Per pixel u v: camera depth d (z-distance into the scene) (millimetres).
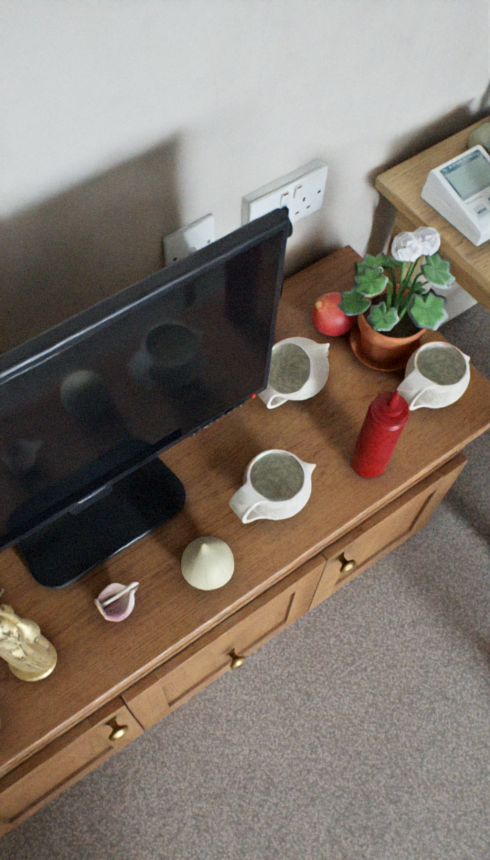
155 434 1016
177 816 1450
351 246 1413
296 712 1544
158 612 1032
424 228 1040
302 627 1627
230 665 1346
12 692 979
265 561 1069
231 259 802
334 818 1454
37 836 1430
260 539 1085
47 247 939
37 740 953
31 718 965
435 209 1206
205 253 787
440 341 1255
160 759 1498
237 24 857
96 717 1149
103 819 1446
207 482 1126
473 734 1530
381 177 1237
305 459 1147
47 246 938
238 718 1537
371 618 1639
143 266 1082
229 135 987
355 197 1291
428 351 1176
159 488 1105
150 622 1026
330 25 948
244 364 1019
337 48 987
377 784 1483
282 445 1158
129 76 821
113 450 976
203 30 835
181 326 844
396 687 1571
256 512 1064
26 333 1037
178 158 961
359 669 1587
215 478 1129
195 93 897
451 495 1780
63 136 828
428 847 1433
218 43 861
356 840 1437
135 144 900
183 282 780
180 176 988
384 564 1697
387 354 1188
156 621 1026
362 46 1014
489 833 1446
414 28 1051
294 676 1578
